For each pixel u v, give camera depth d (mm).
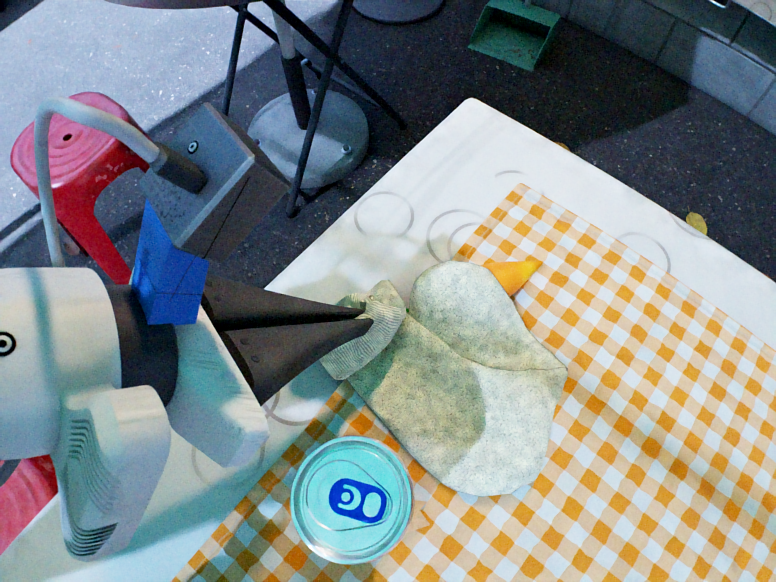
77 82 1652
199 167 151
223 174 145
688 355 379
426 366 361
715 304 400
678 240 430
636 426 355
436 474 338
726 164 1410
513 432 331
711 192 1360
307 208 1354
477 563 315
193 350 194
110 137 900
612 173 1393
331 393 373
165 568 316
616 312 398
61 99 121
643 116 1503
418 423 352
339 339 285
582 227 437
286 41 1114
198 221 146
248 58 1664
